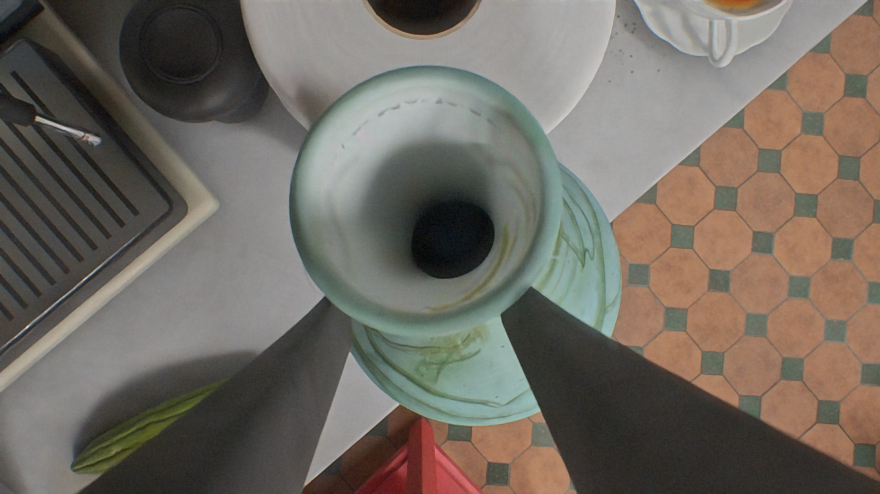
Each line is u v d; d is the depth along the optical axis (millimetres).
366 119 102
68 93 416
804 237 1439
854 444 1450
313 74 293
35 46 414
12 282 415
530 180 98
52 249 416
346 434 495
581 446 58
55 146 415
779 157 1434
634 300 1421
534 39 298
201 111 386
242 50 383
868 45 1441
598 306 203
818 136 1438
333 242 102
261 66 293
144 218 419
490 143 105
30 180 415
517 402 205
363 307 94
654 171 505
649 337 1423
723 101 507
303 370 77
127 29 379
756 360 1436
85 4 481
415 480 1022
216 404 62
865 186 1445
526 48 297
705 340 1430
